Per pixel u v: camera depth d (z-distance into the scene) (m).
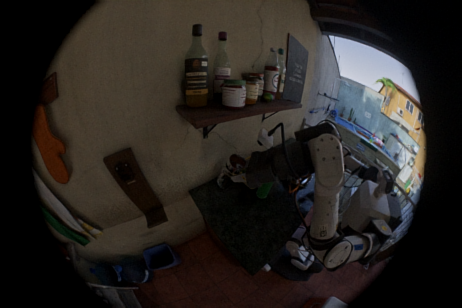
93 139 0.225
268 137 0.252
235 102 0.323
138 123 0.327
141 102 0.302
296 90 0.843
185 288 0.550
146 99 0.309
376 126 2.441
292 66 0.657
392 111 2.788
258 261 0.334
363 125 3.091
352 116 3.508
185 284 0.592
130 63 0.213
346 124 3.304
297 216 0.504
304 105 1.144
